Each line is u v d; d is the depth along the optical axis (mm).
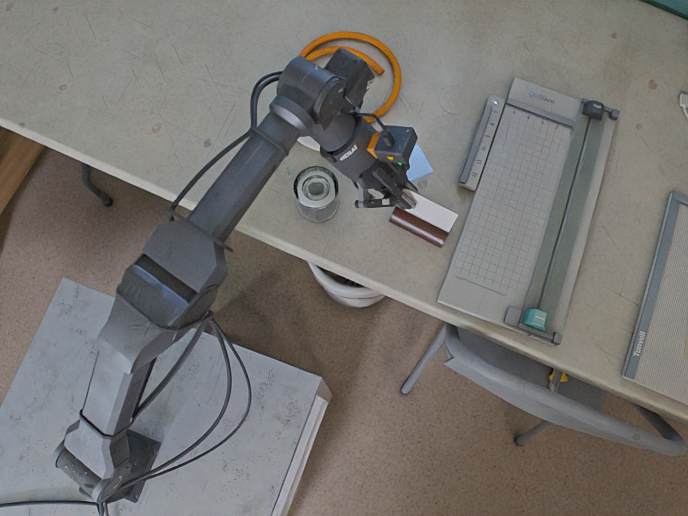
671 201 824
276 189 849
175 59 928
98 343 539
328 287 1253
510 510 1372
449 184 850
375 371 1487
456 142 873
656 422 812
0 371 1490
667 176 853
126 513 743
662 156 865
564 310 771
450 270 791
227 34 943
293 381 800
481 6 960
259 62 923
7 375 1486
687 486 1378
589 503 1372
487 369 720
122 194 1656
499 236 806
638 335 759
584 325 780
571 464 1405
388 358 1498
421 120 886
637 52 930
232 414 786
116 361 536
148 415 786
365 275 806
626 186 848
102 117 894
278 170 859
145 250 547
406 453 1420
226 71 918
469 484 1394
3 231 1622
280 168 861
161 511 744
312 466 1412
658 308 776
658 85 908
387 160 661
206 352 814
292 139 570
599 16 954
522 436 1378
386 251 817
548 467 1403
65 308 836
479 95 900
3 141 1562
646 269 805
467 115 888
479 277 787
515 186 831
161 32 947
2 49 943
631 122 885
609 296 793
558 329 763
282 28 946
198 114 893
